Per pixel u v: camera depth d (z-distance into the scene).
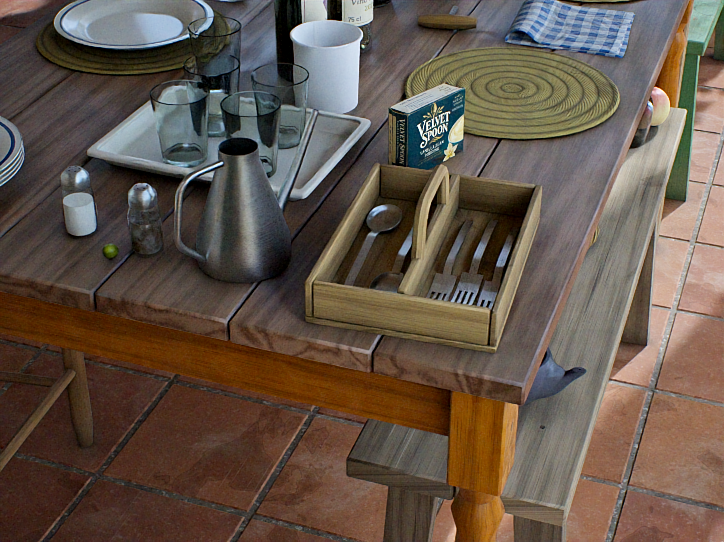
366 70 1.878
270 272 1.406
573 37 1.972
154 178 1.602
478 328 1.284
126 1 2.044
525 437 1.650
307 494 2.217
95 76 1.858
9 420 2.383
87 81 1.843
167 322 1.372
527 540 1.755
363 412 1.391
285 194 1.437
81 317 1.464
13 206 1.542
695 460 2.294
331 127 1.700
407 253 1.442
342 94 1.741
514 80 1.836
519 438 1.649
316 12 1.791
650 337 2.609
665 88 2.557
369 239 1.437
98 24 1.992
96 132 1.708
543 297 1.381
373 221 1.496
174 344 1.436
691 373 2.508
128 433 2.356
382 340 1.314
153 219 1.434
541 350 1.312
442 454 1.622
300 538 2.128
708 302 2.715
